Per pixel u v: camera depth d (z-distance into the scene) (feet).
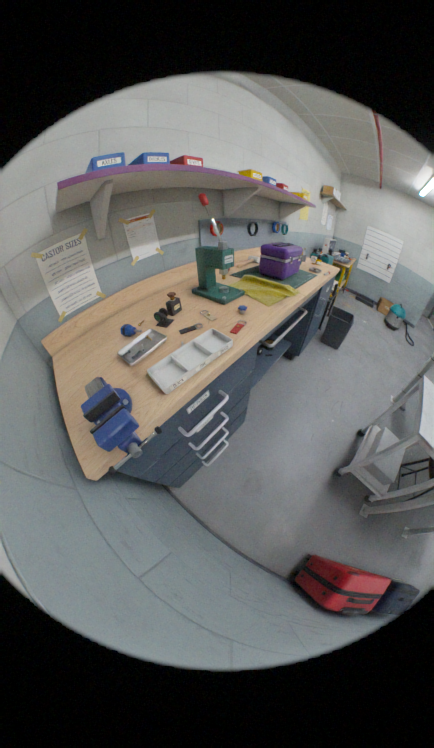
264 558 2.120
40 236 0.851
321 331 6.700
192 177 1.270
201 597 0.539
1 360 0.625
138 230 1.810
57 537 0.305
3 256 0.559
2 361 0.637
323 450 3.610
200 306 2.225
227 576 1.076
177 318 2.047
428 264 4.477
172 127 0.725
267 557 2.130
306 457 3.548
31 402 0.885
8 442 0.412
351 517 2.399
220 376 1.745
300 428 4.048
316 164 3.036
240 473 3.419
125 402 1.199
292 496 2.991
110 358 1.624
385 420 3.886
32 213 0.562
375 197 4.377
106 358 1.627
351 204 5.894
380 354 5.798
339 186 5.309
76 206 0.962
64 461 0.887
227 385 1.997
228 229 2.905
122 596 0.241
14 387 0.711
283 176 2.765
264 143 1.659
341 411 4.264
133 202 1.466
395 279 7.035
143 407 1.251
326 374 5.166
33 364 1.232
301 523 2.559
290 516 2.700
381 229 5.677
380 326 7.304
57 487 0.605
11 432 0.479
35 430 0.753
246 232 3.294
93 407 0.868
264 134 1.417
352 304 8.766
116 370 1.509
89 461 0.934
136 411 1.227
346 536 2.115
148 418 1.191
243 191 2.037
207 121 0.809
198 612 0.354
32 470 0.490
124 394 1.274
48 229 0.881
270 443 3.848
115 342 1.800
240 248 3.552
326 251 6.284
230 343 1.609
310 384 4.931
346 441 3.678
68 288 1.540
